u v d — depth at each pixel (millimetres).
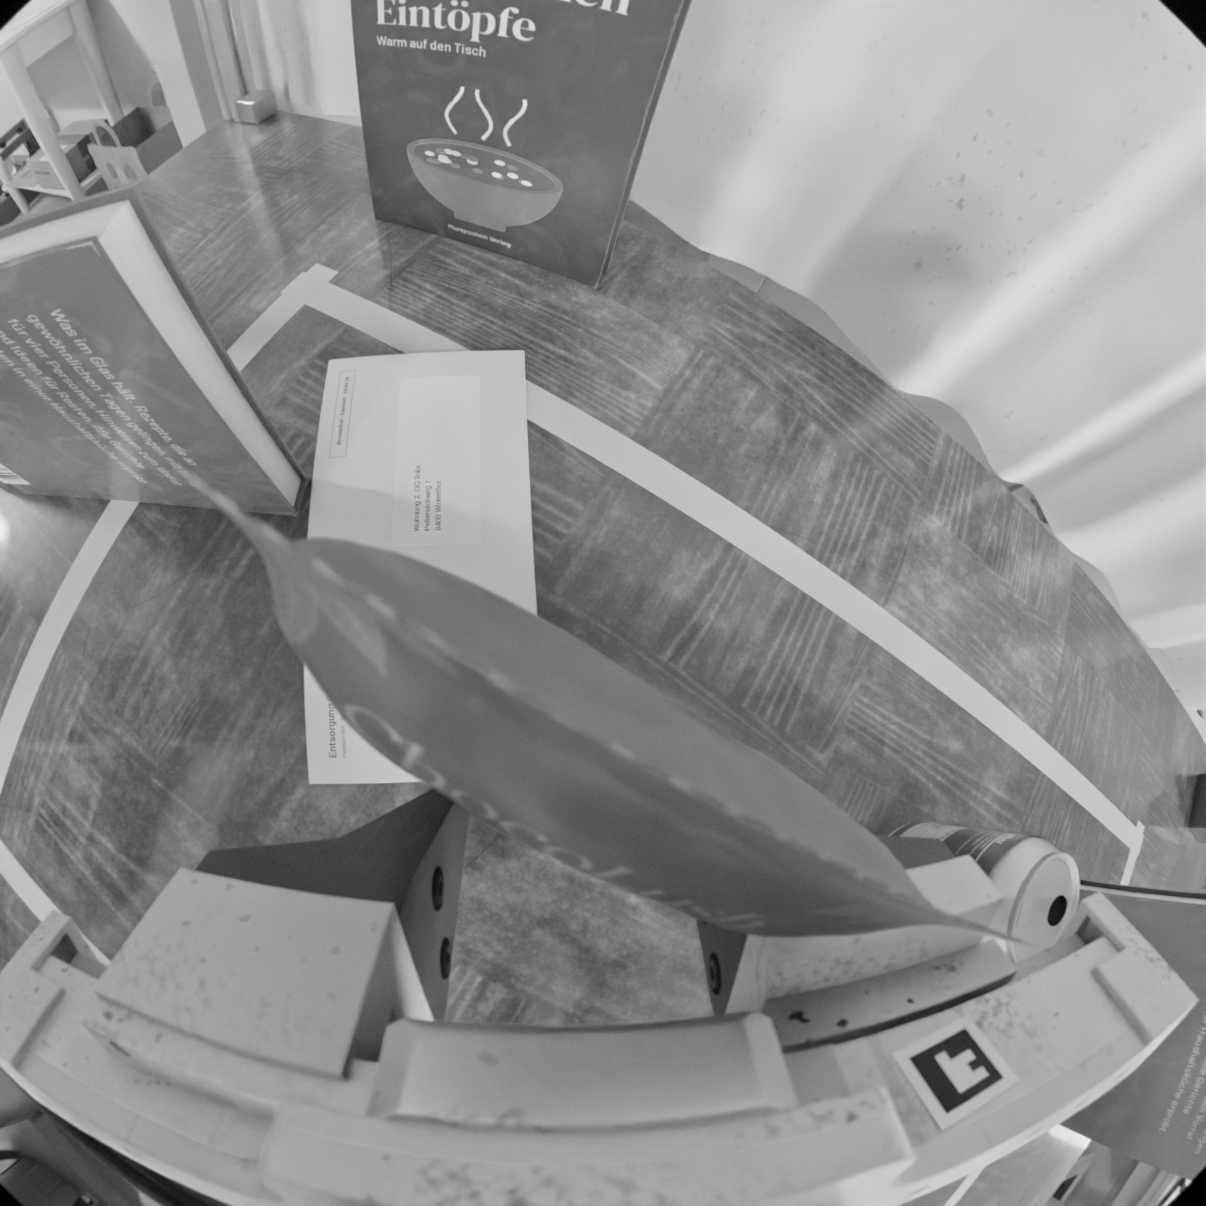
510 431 281
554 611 267
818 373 333
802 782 60
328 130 321
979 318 258
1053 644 329
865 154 222
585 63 168
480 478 273
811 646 287
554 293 309
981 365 303
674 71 228
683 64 220
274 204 294
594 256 289
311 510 254
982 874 64
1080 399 254
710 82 222
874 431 331
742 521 296
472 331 293
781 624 287
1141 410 223
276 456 221
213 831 213
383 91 198
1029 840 179
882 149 213
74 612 217
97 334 104
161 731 218
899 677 294
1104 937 53
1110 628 351
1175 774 344
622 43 153
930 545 320
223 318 269
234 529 246
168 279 110
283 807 224
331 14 221
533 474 280
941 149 192
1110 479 283
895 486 324
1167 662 493
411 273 296
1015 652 318
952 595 315
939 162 200
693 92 235
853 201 257
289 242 288
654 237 337
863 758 279
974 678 306
